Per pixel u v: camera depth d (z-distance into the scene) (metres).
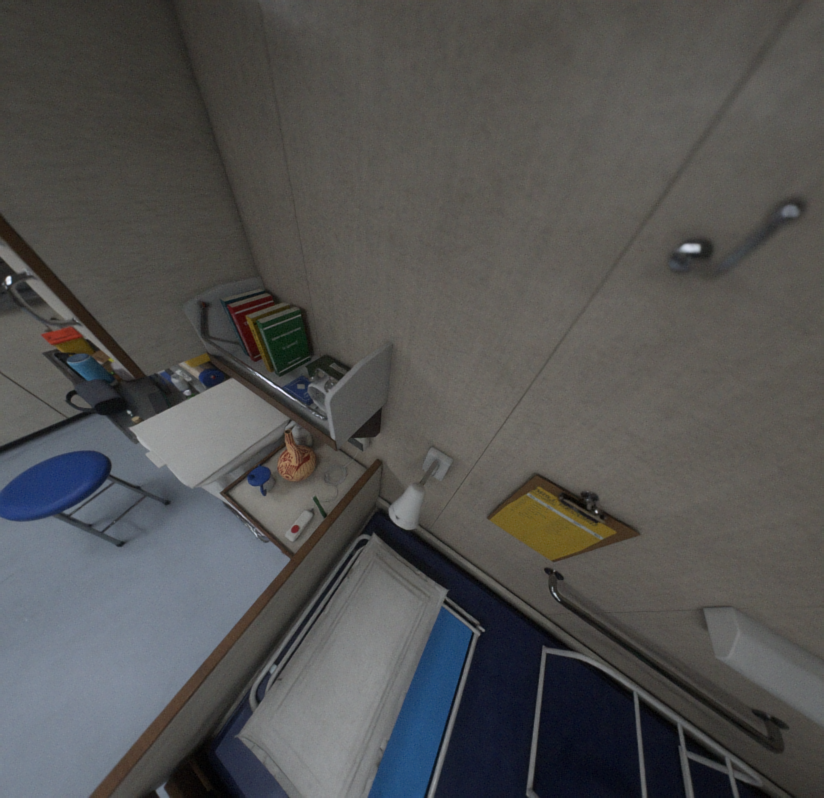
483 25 0.246
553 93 0.248
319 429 0.594
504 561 0.938
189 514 1.530
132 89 0.398
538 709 0.837
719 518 0.408
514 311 0.390
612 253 0.292
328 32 0.313
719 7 0.185
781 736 0.613
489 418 0.551
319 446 1.159
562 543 0.651
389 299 0.506
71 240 0.416
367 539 1.112
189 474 0.894
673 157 0.233
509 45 0.245
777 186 0.214
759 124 0.202
